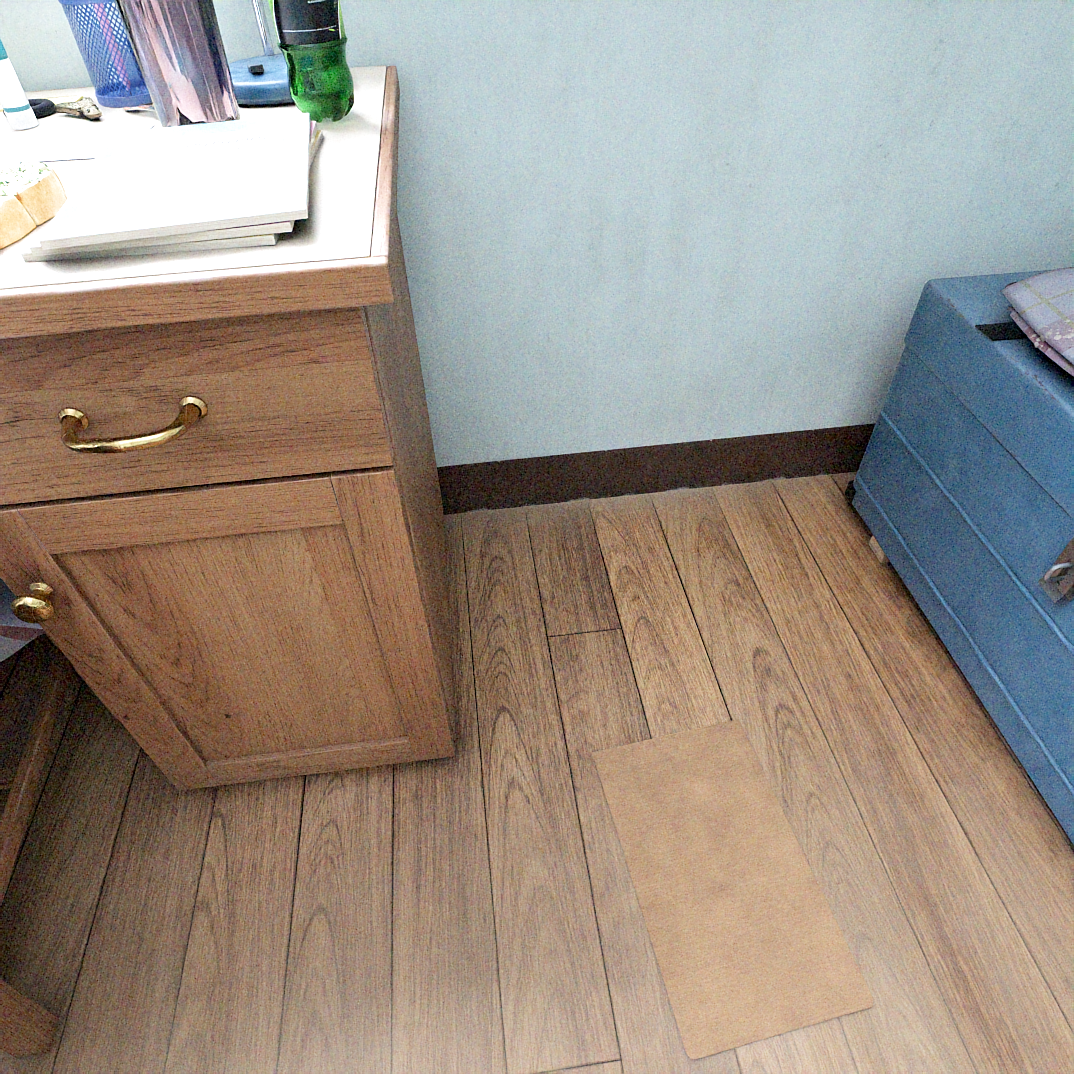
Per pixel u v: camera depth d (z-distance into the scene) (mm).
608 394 1239
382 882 908
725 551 1300
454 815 967
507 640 1172
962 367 981
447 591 1179
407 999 815
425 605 772
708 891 887
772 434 1348
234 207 483
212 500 611
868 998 800
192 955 853
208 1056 780
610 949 846
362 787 999
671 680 1109
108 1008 815
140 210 485
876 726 1043
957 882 887
